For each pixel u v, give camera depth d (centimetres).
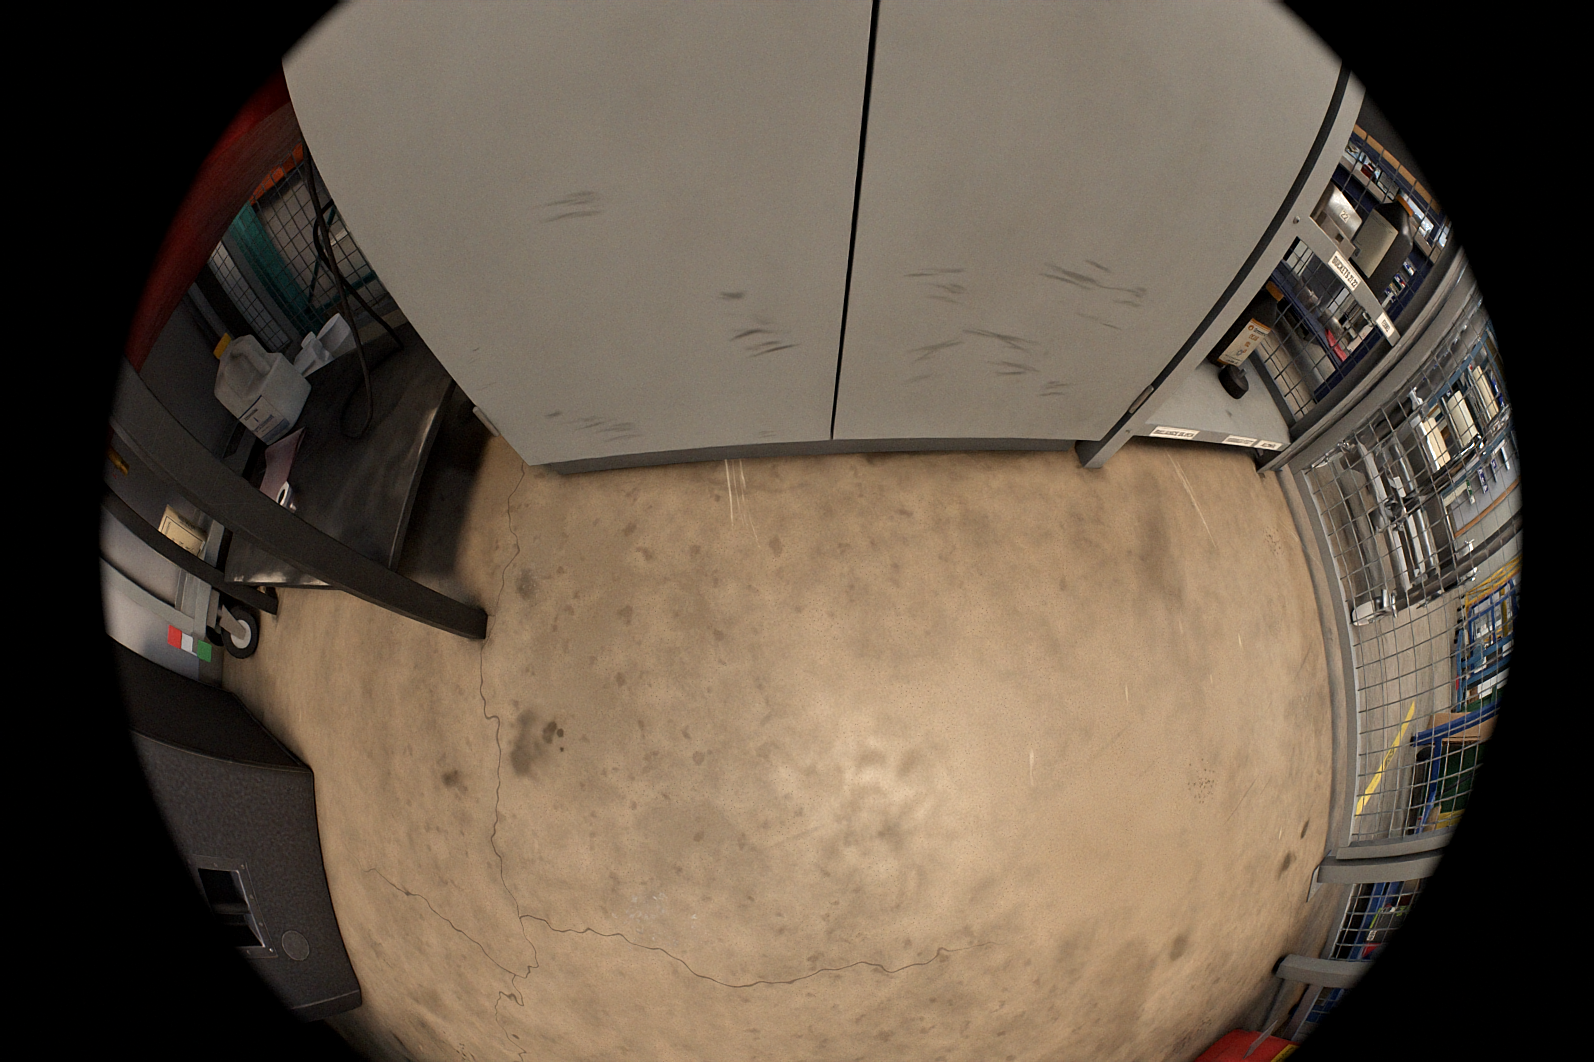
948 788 41.3
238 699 30.4
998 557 52.1
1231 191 15.2
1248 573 51.7
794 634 48.0
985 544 52.8
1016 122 16.4
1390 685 37.2
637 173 19.3
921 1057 24.6
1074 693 45.2
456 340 27.5
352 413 39.8
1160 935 29.0
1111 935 30.8
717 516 53.4
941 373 39.4
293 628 41.9
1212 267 22.9
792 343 35.1
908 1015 28.5
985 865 37.3
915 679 46.2
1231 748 40.2
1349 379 32.2
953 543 52.8
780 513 53.8
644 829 38.5
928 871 37.3
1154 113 12.5
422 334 25.6
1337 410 36.9
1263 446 51.5
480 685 43.4
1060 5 7.7
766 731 43.7
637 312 29.9
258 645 38.4
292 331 43.1
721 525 53.0
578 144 16.3
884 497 55.0
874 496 55.0
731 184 21.2
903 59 13.5
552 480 55.1
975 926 33.9
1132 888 33.6
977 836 38.8
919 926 34.4
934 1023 27.6
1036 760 42.2
